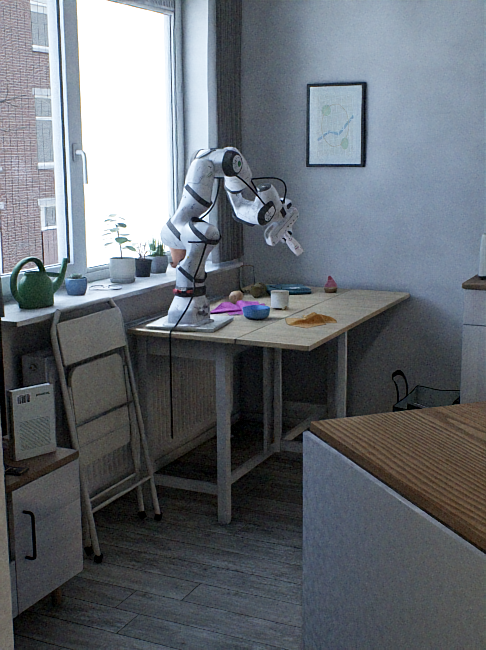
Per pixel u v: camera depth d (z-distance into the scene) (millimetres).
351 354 4611
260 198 3774
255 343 3343
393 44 4255
